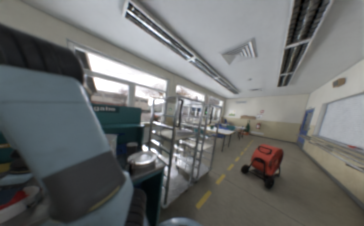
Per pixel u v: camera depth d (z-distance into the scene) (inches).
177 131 38.62
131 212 8.17
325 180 61.98
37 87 4.97
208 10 41.24
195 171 54.11
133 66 82.75
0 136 20.52
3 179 10.46
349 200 46.94
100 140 6.90
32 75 4.91
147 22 48.28
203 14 43.05
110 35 60.06
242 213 36.48
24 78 4.69
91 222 5.63
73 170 5.45
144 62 86.63
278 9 38.82
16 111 4.35
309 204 42.84
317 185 56.37
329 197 47.86
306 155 106.08
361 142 55.36
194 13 42.92
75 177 5.46
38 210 12.51
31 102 4.73
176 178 47.17
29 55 4.75
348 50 57.14
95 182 6.15
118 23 51.06
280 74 90.29
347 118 69.80
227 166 69.77
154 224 28.11
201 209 36.79
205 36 55.10
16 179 10.95
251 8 39.21
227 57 72.41
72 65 6.10
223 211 36.68
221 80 120.97
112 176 7.03
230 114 236.94
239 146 119.64
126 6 40.37
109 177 6.86
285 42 52.49
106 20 49.84
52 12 47.75
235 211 37.04
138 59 82.65
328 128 88.88
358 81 62.58
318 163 82.62
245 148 113.66
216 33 52.50
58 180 4.95
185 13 43.23
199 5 39.60
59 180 4.97
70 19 50.91
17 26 43.95
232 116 233.33
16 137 4.34
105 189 6.41
